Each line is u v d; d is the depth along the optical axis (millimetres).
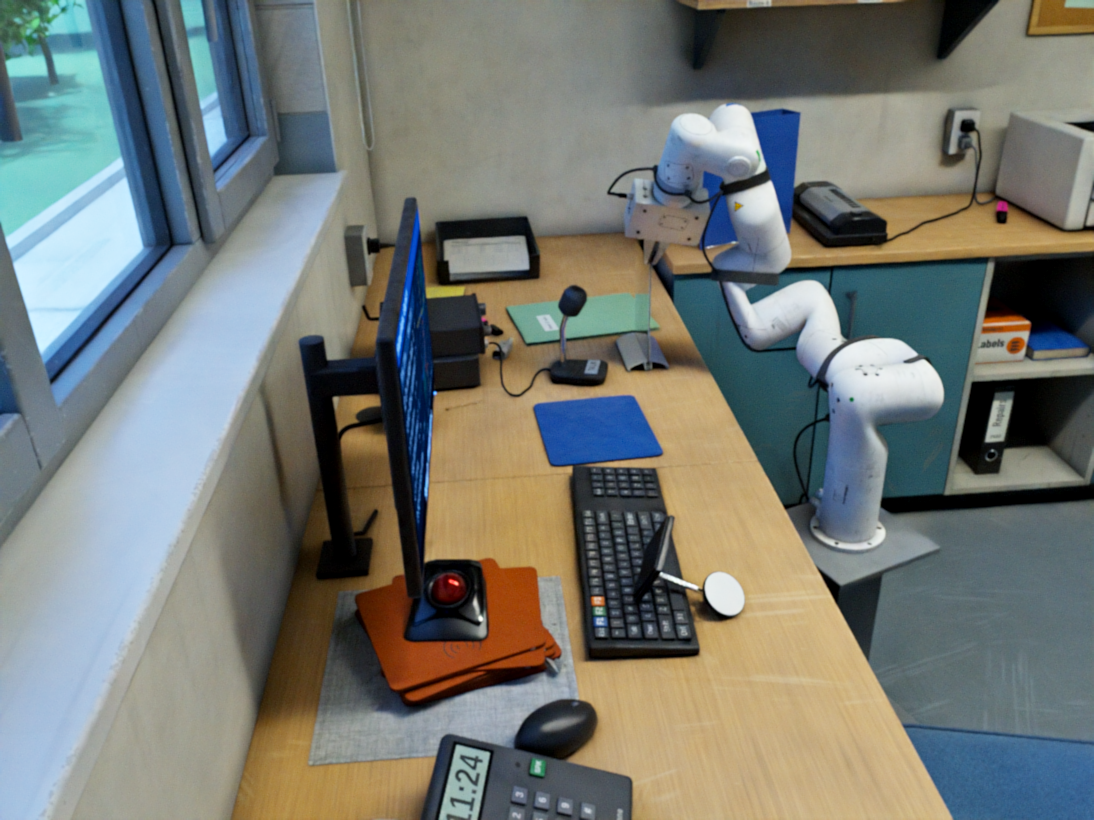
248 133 1833
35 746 610
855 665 1135
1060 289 2727
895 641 2253
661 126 2582
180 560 820
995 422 2633
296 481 1385
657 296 2244
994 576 2458
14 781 586
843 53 2532
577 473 1503
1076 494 2767
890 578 2464
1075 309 2663
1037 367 2533
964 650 2219
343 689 1124
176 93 1333
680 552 1346
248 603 1086
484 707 1092
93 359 1033
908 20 2506
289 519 1323
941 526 2662
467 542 1383
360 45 2428
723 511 1434
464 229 2639
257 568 1135
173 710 825
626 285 2317
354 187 2229
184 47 1336
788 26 2489
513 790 917
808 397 2479
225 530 1014
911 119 2627
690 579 1291
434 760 1027
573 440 1634
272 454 1248
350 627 1223
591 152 2599
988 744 1381
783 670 1132
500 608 1199
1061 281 2720
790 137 2321
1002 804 1292
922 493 2649
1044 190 2447
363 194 2391
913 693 2103
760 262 1735
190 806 852
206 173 1404
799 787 981
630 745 1037
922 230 2436
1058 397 2770
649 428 1663
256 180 1715
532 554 1352
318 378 1199
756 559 1326
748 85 2550
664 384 1825
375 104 2497
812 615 1218
